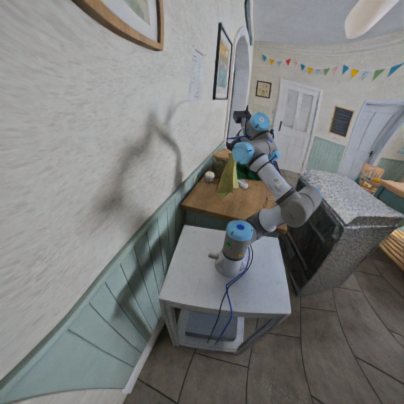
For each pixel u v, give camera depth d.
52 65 0.218
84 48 0.251
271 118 3.617
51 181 0.272
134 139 0.507
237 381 0.849
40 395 0.326
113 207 0.490
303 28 2.120
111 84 0.344
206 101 1.038
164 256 0.953
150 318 0.914
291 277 1.539
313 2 1.728
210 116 1.199
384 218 0.920
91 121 0.332
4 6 0.184
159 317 1.073
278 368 0.907
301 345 1.024
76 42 0.239
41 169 0.245
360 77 2.541
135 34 0.316
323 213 1.193
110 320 0.523
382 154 3.003
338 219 1.005
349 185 1.298
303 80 2.916
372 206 1.010
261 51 2.875
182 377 0.854
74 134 0.299
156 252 0.839
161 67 0.504
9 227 0.213
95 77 0.293
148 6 0.340
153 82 0.498
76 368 0.390
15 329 0.252
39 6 0.203
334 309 1.250
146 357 0.918
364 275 1.552
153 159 0.646
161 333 1.112
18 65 0.191
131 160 0.522
